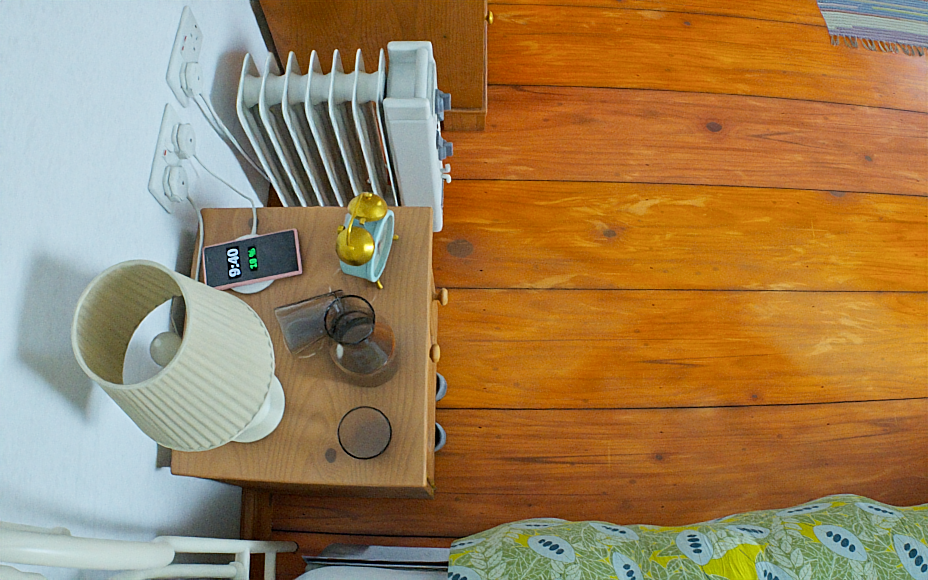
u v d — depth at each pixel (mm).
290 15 1459
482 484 1612
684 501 1596
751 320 1734
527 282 1764
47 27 697
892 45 2023
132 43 916
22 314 684
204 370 700
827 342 1715
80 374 809
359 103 1269
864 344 1713
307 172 1428
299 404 1045
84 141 807
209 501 1248
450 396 1676
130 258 952
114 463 889
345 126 1375
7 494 638
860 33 2028
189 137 1081
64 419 766
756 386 1681
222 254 1099
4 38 618
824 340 1717
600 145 1886
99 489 841
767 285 1763
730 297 1753
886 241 1804
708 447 1635
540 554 951
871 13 2057
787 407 1663
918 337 1718
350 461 1019
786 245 1798
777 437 1641
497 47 1986
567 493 1605
